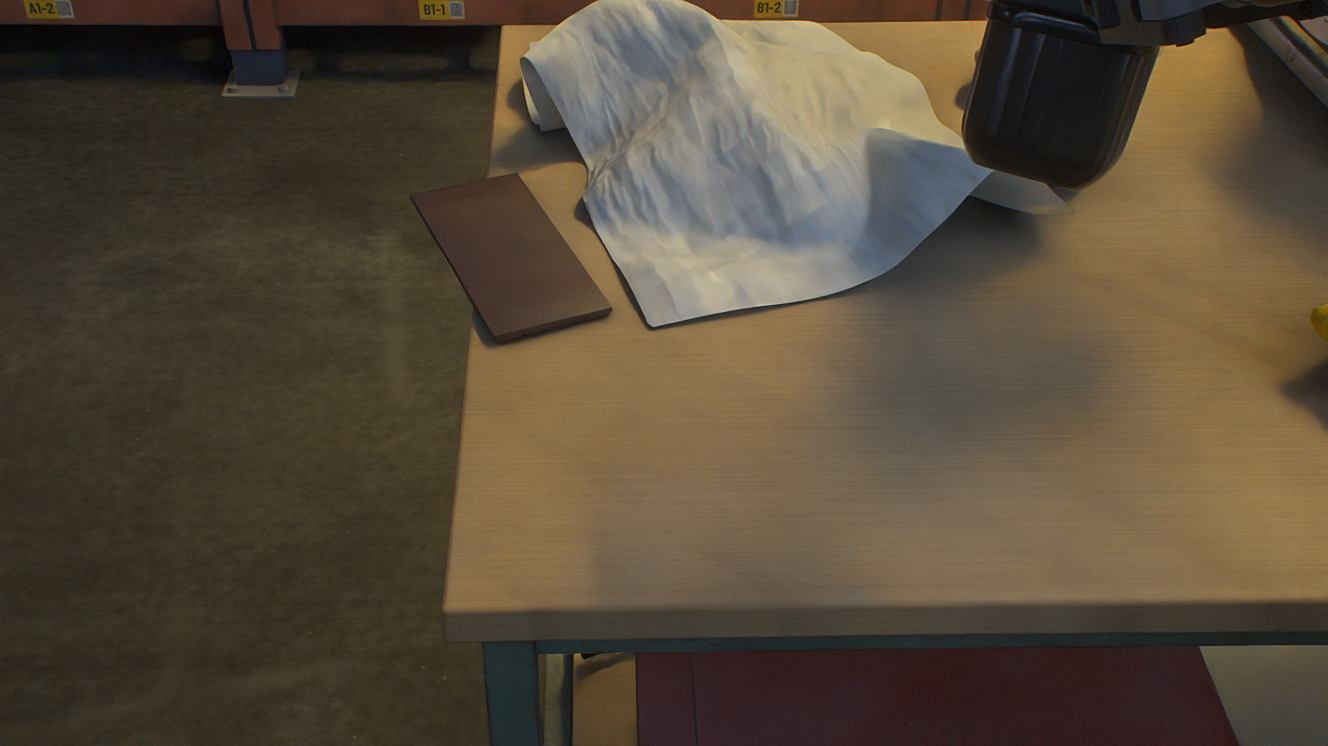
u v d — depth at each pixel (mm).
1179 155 1035
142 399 2078
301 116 2674
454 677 1706
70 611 1782
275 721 1659
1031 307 901
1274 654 1430
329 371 2126
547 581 729
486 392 839
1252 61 1137
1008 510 768
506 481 784
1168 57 1143
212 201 2461
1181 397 838
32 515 1904
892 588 727
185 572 1829
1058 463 796
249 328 2201
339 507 1916
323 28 2934
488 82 2774
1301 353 868
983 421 821
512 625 721
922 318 893
